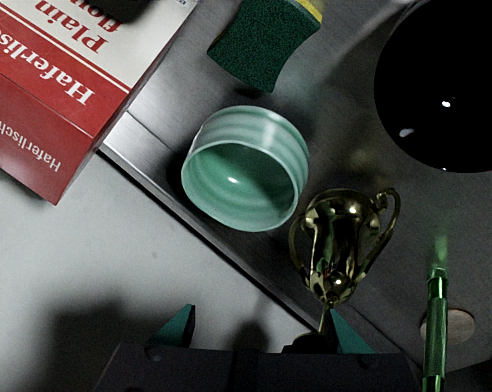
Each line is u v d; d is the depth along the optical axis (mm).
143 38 366
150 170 518
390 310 545
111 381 145
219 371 146
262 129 415
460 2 303
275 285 523
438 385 367
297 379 136
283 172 482
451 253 454
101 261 489
